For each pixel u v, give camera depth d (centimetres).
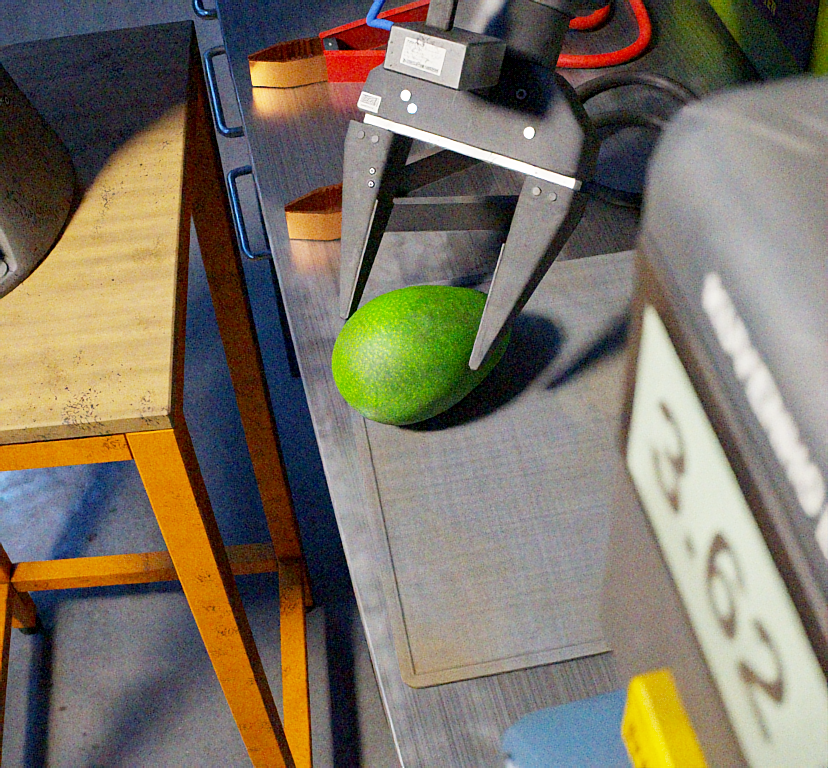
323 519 176.8
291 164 86.6
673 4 96.6
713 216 9.8
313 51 92.5
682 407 10.6
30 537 176.7
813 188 9.5
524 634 64.0
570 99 64.8
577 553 66.8
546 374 74.1
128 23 251.2
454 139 66.6
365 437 71.9
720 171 9.8
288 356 188.7
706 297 9.9
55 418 76.3
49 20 254.0
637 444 12.2
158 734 157.8
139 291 82.5
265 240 170.7
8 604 155.5
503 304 66.9
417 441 71.6
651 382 11.4
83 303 82.1
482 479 69.9
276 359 194.7
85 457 79.1
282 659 149.0
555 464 70.3
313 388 74.6
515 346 75.5
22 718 159.5
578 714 21.5
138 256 84.4
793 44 81.6
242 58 94.4
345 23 96.5
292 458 183.4
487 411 72.7
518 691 62.4
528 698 62.2
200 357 195.7
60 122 93.7
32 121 85.0
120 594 170.6
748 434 9.6
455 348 68.3
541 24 64.2
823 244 9.1
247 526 176.6
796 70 82.9
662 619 13.1
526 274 66.1
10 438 76.8
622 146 86.4
